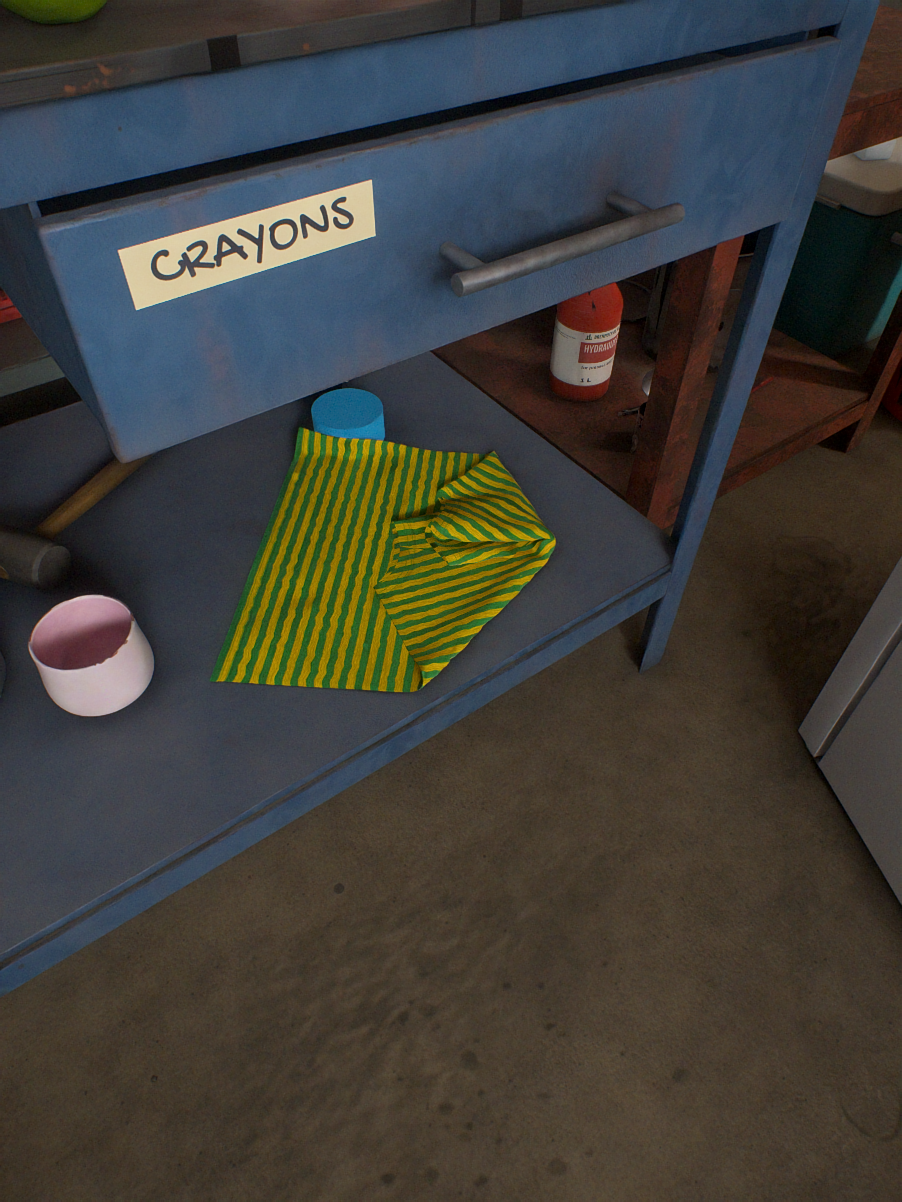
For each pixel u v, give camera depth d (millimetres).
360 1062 788
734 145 547
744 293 759
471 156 429
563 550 970
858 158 1504
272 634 872
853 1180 730
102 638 841
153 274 367
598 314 1215
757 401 1345
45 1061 783
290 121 378
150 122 343
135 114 338
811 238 1531
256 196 374
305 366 449
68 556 911
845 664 918
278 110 372
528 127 440
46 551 877
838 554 1278
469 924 880
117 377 387
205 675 837
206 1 359
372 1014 818
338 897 897
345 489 1035
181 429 426
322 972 844
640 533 992
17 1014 811
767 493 1376
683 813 973
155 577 929
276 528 984
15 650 854
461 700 841
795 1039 808
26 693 817
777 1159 740
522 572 926
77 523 987
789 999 833
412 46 391
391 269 443
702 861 933
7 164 322
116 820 727
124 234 350
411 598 908
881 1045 806
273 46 335
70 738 783
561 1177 729
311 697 820
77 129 329
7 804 735
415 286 460
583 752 1028
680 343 958
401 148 403
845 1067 792
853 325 1622
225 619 888
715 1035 810
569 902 898
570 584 932
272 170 374
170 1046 795
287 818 776
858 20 568
